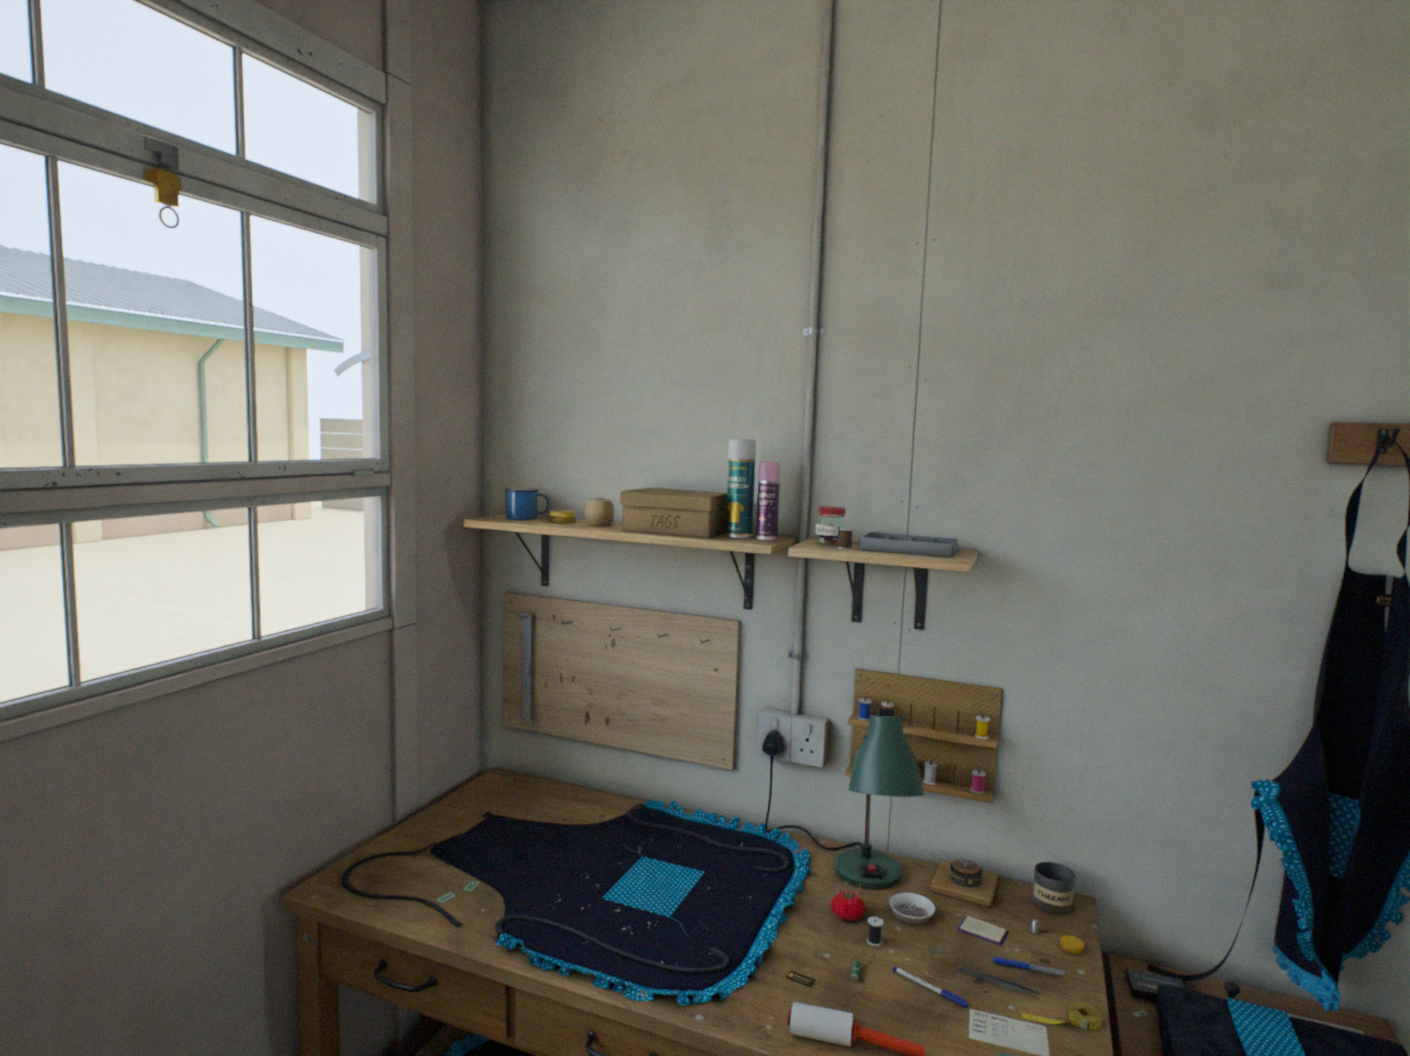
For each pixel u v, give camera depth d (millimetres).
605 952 1619
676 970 1567
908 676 1996
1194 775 1791
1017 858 1949
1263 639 1717
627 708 2290
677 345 2145
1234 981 1801
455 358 2267
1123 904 1871
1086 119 1746
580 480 2294
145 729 1541
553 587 2362
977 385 1879
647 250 2151
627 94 2129
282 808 1843
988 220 1836
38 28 1303
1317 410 1644
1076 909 1822
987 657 1930
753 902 1807
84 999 1475
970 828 1983
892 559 1781
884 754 1730
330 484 1887
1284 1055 1485
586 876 1890
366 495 2008
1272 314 1657
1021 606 1890
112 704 1472
